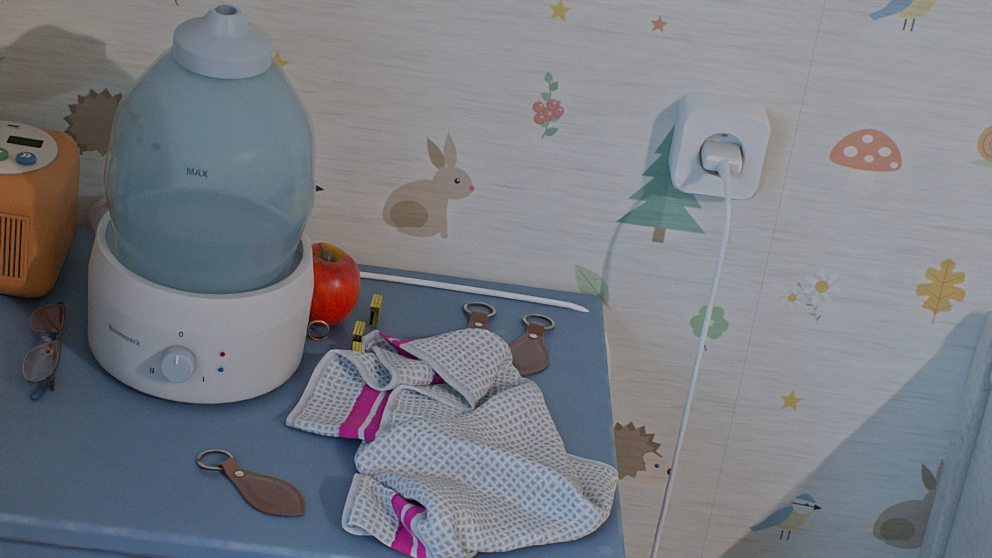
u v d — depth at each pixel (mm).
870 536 2277
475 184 2090
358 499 1757
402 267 2130
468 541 1743
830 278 2139
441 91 2046
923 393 2199
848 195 2098
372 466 1813
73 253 2046
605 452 1904
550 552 1774
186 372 1830
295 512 1763
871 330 2165
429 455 1812
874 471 2241
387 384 1909
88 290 1900
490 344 1956
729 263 2130
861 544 2281
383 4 2007
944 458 2234
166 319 1825
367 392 1901
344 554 1733
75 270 2022
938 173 2088
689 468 2238
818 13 2013
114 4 2005
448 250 2122
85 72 2036
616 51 2029
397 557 1739
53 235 1935
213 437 1837
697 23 2017
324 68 2035
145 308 1828
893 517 2266
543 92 2047
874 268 2134
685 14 2013
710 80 2043
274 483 1789
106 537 1718
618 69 2037
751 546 2282
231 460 1800
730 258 2128
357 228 2111
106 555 1750
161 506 1749
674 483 2246
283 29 2017
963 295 2148
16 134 1974
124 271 1835
